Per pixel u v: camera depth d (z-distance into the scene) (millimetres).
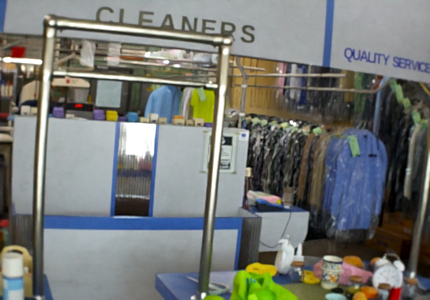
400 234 6057
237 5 3641
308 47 3879
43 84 1550
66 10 3229
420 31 4271
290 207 3903
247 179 3743
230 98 7771
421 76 4321
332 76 4461
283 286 2026
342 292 1983
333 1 3915
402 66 4229
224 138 3552
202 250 1812
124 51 8813
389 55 4166
